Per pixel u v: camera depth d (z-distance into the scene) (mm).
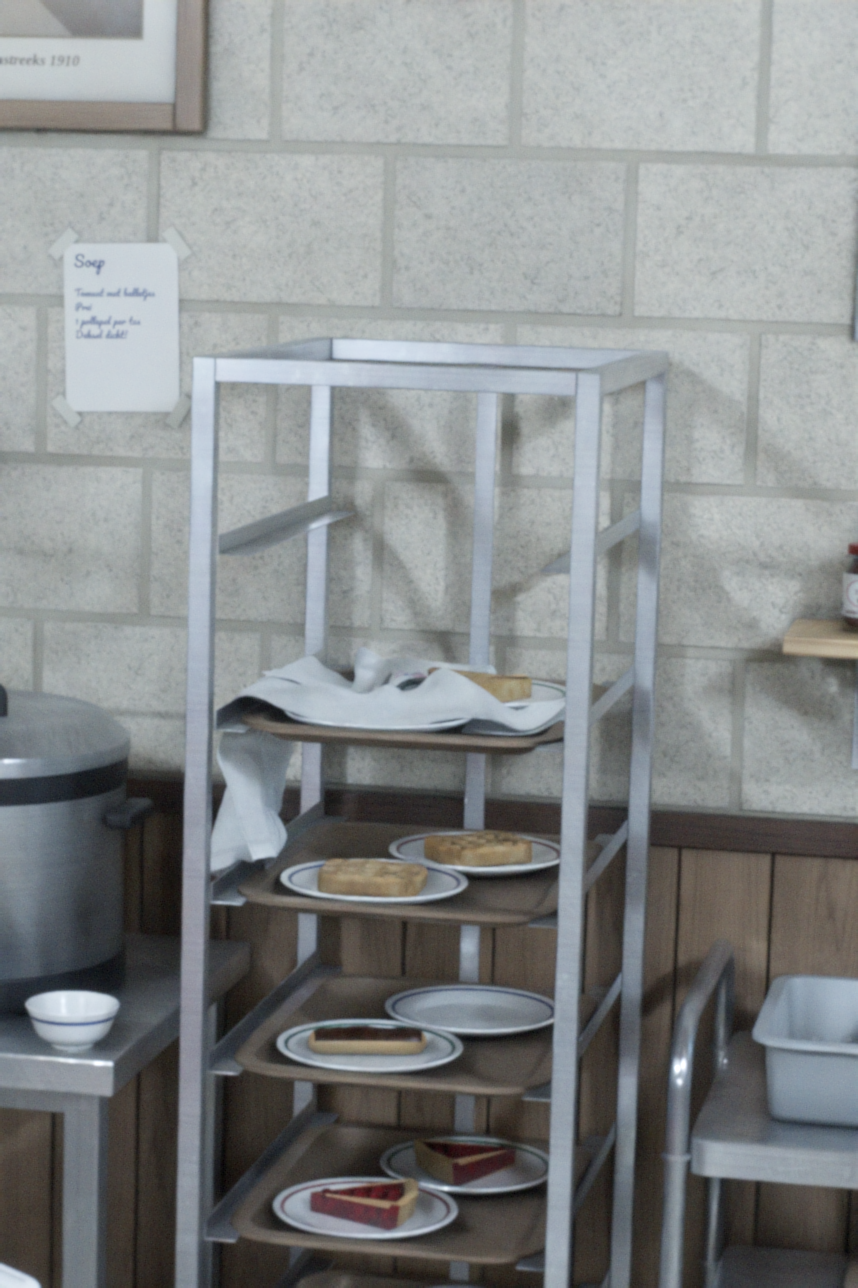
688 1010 3526
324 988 3889
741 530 3905
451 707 3591
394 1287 3965
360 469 3991
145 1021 3670
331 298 3967
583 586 3330
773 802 3942
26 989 3644
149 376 4024
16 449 4074
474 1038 3732
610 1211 4044
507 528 3962
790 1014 3818
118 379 4032
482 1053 3668
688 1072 3478
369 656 3836
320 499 3880
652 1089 4013
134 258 4008
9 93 4004
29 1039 3577
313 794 3980
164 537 4050
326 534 3934
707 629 3930
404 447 3975
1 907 3621
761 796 3944
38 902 3640
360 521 3998
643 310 3894
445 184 3921
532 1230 3600
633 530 3806
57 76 3989
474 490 3965
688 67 3844
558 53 3873
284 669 3732
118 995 3784
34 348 4051
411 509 3983
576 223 3895
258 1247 4143
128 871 4111
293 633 4036
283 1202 3651
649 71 3854
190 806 3446
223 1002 4056
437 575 3988
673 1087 3475
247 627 4047
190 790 3443
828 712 3914
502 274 3922
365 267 3954
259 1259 4145
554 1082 3407
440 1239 3598
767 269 3858
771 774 3938
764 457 3889
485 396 3882
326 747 4045
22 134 4018
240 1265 4151
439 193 3924
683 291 3881
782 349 3867
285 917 4077
